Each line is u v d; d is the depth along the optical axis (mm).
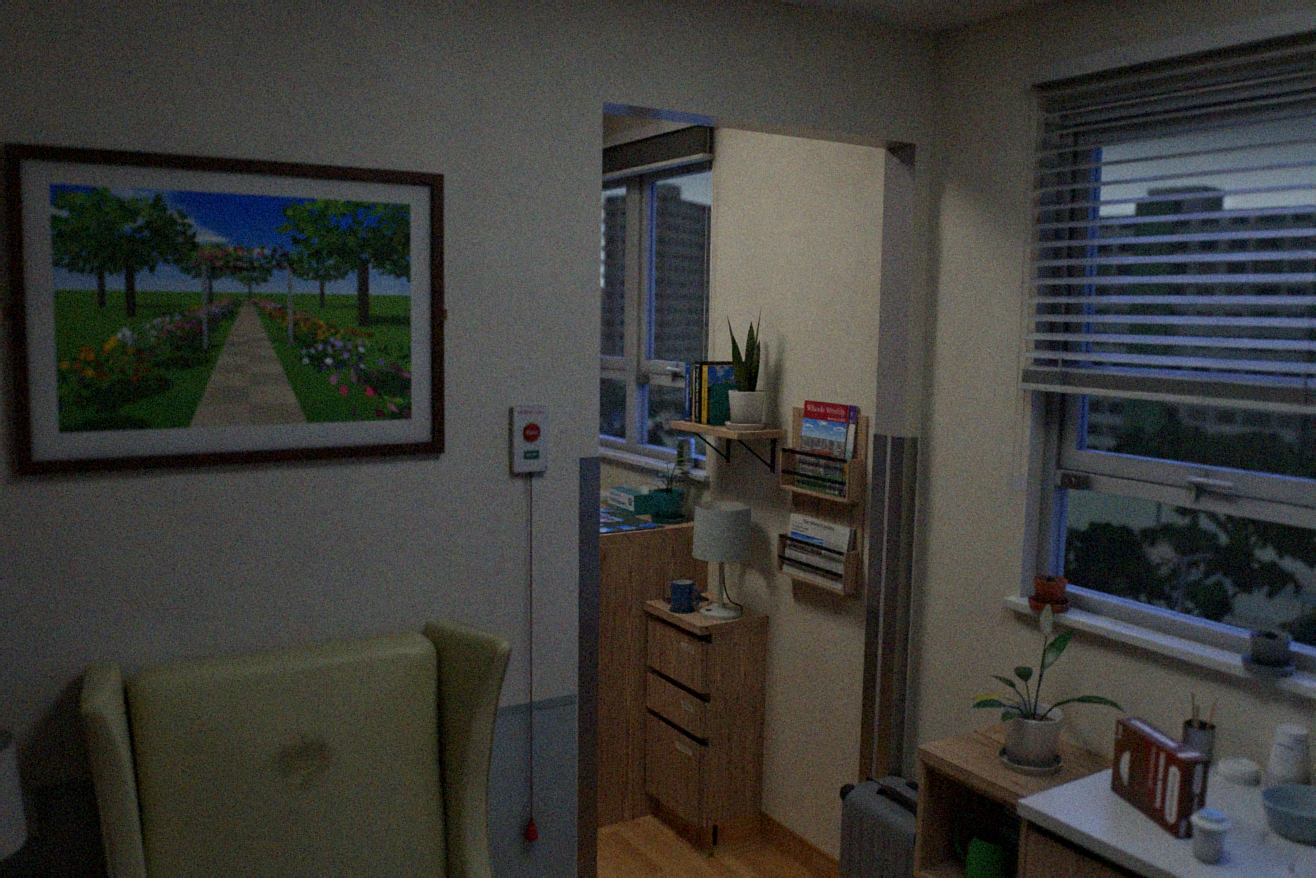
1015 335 2734
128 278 1950
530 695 2465
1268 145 2107
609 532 3776
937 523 2997
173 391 2012
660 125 4007
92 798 2017
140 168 1940
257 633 2150
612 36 2412
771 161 3554
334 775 2067
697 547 3609
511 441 2384
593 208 2435
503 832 2486
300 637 2196
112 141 1919
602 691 3811
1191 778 1916
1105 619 2572
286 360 2114
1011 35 2692
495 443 2374
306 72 2081
